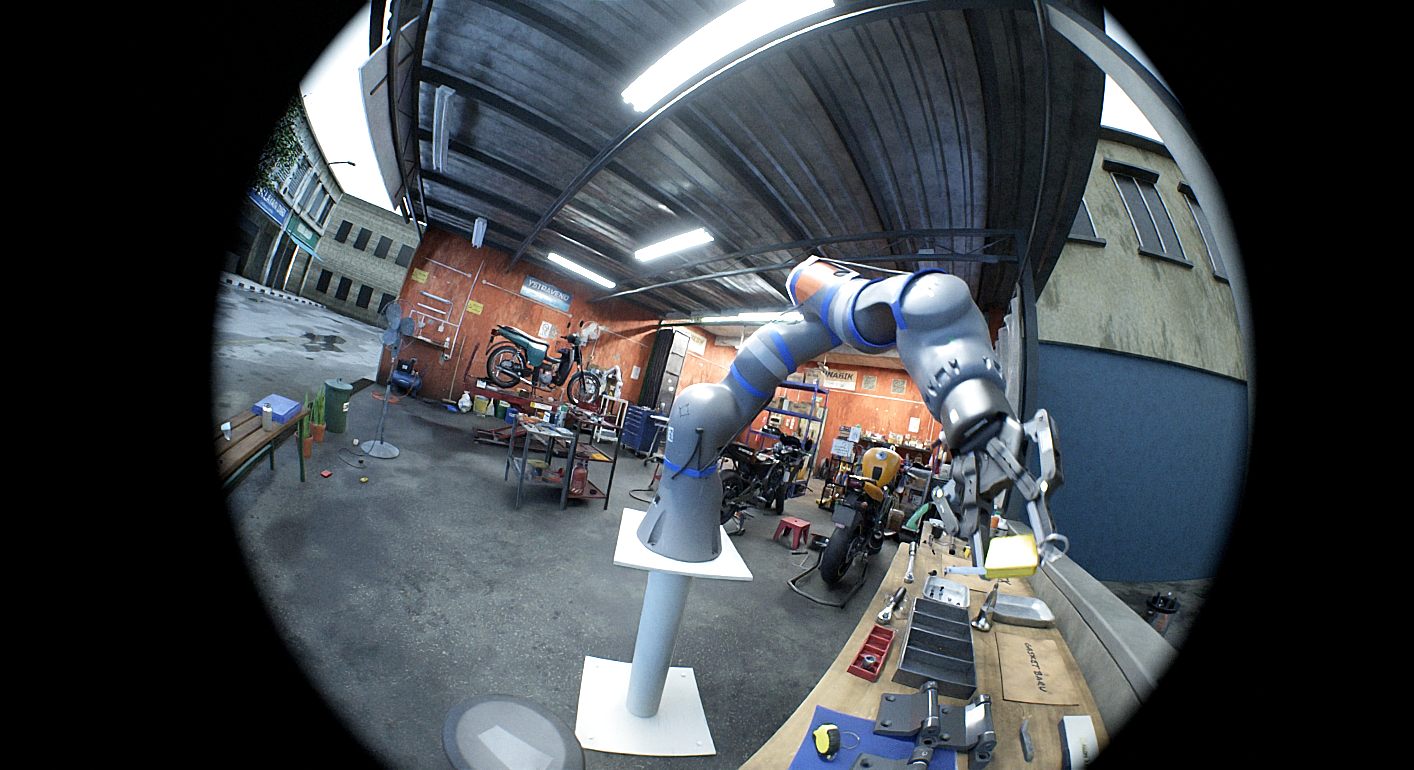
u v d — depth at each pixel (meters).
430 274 3.300
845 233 2.581
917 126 1.179
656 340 7.324
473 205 2.729
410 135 1.046
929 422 6.635
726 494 2.795
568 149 1.885
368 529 0.683
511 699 0.300
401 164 1.157
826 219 2.441
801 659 1.102
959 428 0.221
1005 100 0.695
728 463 7.242
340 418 1.114
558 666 0.710
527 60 0.908
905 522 3.818
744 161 1.935
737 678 0.925
